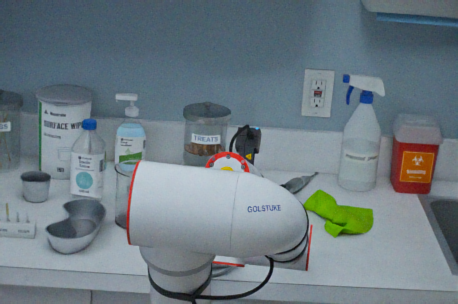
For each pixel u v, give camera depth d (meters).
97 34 2.592
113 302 2.180
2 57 2.607
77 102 2.486
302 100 2.651
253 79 2.636
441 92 2.654
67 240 2.170
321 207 2.450
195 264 1.574
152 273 1.636
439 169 2.701
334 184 2.639
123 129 2.580
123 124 2.604
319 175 2.686
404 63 2.628
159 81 2.634
